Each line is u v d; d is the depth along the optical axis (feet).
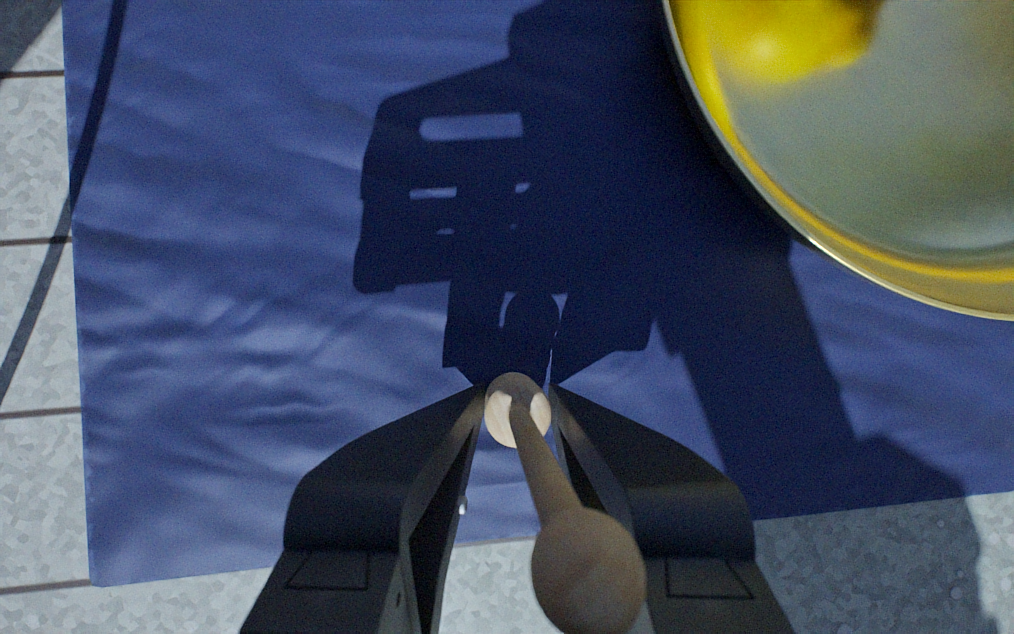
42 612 0.460
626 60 0.514
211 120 0.485
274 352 0.479
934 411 0.519
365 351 0.485
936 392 0.520
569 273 0.501
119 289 0.472
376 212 0.491
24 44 0.479
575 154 0.506
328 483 0.229
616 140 0.509
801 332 0.513
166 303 0.475
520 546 0.490
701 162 0.514
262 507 0.472
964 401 0.521
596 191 0.506
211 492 0.470
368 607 0.193
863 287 0.519
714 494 0.222
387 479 0.234
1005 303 0.474
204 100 0.485
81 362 0.468
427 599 0.299
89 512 0.462
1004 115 0.526
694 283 0.508
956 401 0.521
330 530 0.218
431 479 0.271
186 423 0.471
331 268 0.486
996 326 0.527
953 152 0.521
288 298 0.482
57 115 0.480
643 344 0.502
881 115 0.518
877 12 0.522
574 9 0.513
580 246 0.502
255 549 0.470
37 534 0.463
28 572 0.461
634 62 0.514
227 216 0.482
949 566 0.517
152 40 0.484
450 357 0.489
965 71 0.526
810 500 0.506
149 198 0.478
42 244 0.472
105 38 0.481
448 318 0.491
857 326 0.517
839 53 0.518
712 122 0.423
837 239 0.503
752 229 0.514
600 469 0.270
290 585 0.202
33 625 0.458
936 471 0.516
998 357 0.526
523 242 0.499
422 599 0.299
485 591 0.486
